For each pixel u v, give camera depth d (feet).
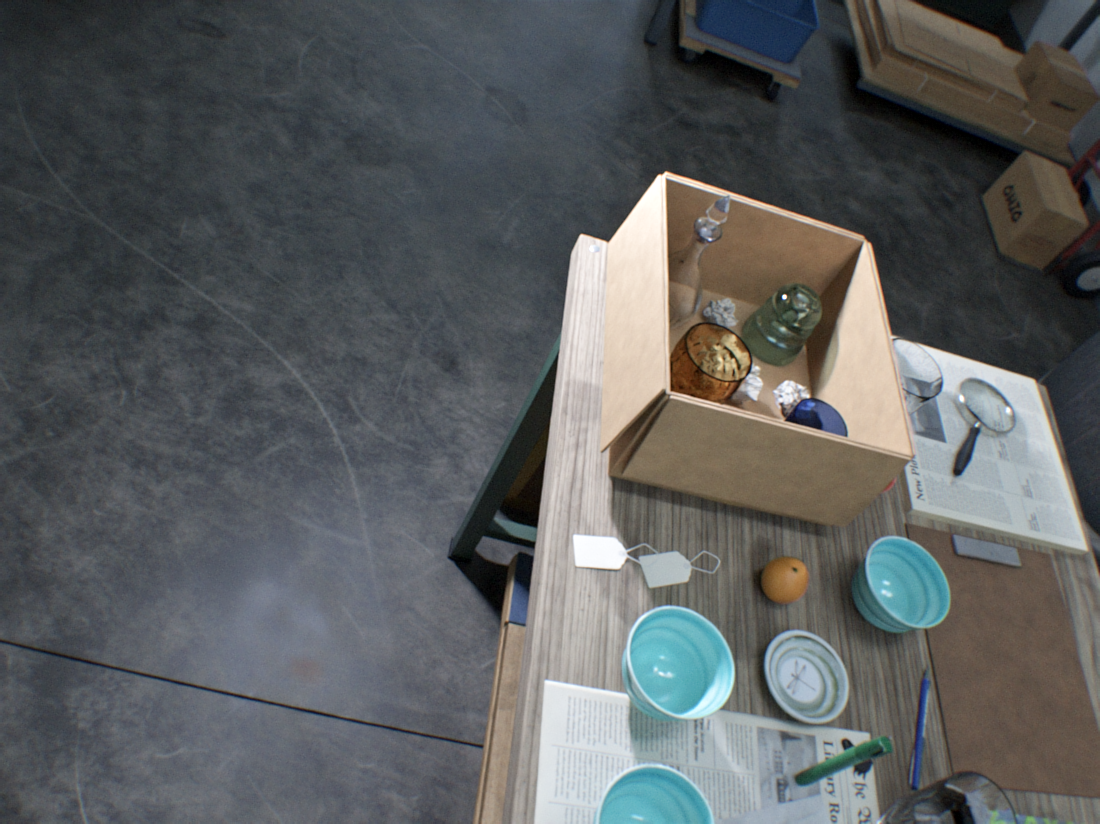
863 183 10.327
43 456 5.488
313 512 5.864
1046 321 9.945
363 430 6.338
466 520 5.681
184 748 4.818
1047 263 10.408
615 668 2.822
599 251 3.910
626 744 2.689
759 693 2.929
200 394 6.088
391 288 7.161
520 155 8.619
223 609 5.321
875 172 10.559
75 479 5.473
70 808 4.472
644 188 8.935
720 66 10.816
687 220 3.651
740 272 3.862
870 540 3.459
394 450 6.325
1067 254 10.240
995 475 3.847
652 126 9.605
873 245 9.661
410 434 6.442
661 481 3.137
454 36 9.421
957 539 3.560
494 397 6.867
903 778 2.911
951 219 10.520
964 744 3.048
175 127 7.424
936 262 9.879
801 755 2.845
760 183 9.638
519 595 5.454
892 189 10.464
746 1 9.753
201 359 6.246
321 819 4.836
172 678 5.005
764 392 3.718
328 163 7.743
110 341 6.095
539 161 8.657
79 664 4.884
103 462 5.594
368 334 6.830
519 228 8.027
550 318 7.519
